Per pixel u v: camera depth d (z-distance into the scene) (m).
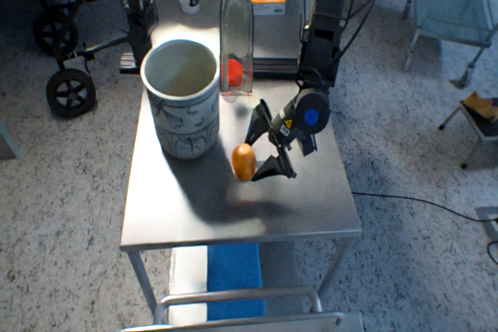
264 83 0.976
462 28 2.366
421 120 2.255
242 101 0.930
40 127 2.062
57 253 1.624
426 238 1.763
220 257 1.341
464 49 2.734
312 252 1.687
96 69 2.387
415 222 1.813
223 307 1.242
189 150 0.766
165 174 0.779
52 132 2.045
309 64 0.594
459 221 1.830
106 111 2.163
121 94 2.258
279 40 1.099
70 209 1.759
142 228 0.700
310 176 0.796
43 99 2.197
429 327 1.515
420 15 2.444
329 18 0.585
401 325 1.513
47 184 1.838
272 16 1.176
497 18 2.990
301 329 0.605
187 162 0.802
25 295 1.513
